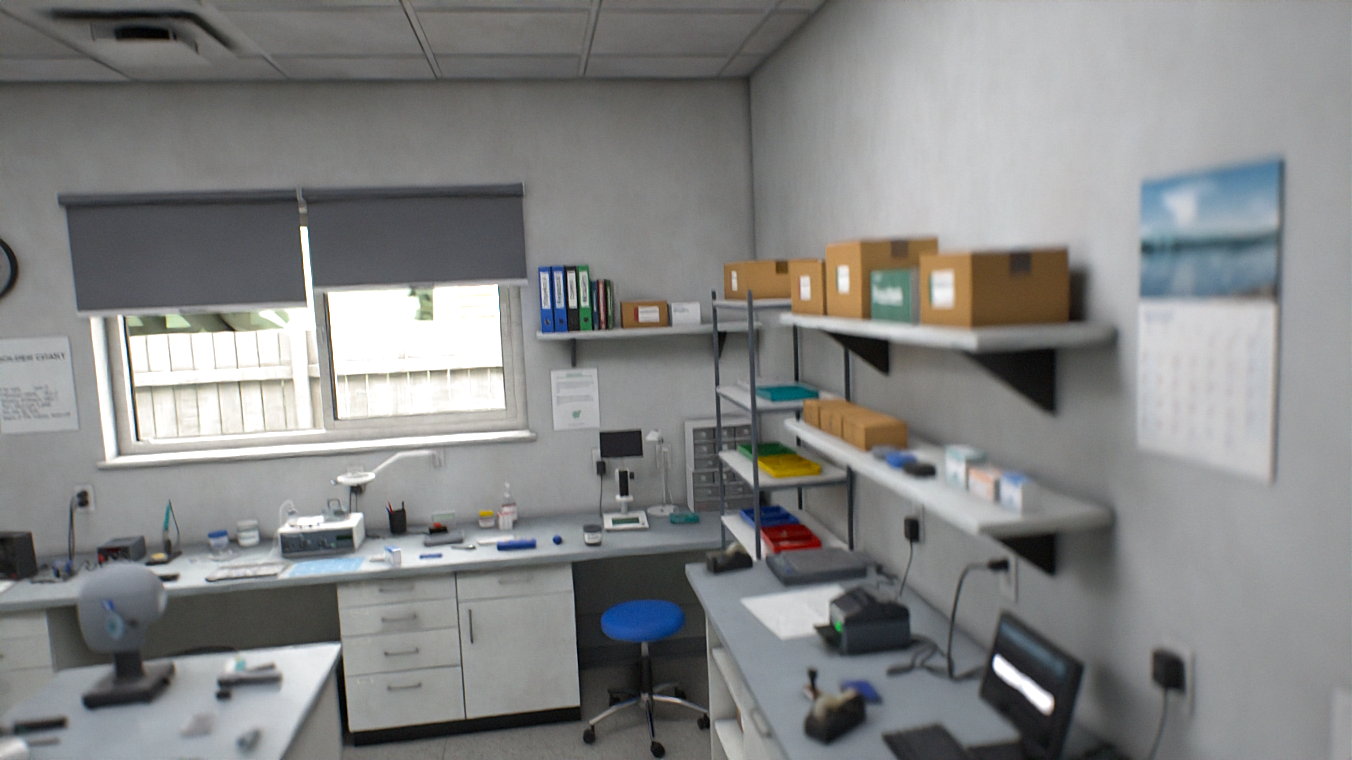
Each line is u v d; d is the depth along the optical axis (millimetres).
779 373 3987
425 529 4095
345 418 4200
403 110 3974
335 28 3165
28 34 3081
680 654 4430
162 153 3835
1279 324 1285
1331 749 1241
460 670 3654
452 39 3361
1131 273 1597
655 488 4330
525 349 4164
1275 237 1277
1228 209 1360
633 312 4027
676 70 4000
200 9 2923
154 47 3065
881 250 2222
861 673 2098
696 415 4327
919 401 2526
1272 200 1278
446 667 3644
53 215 3791
